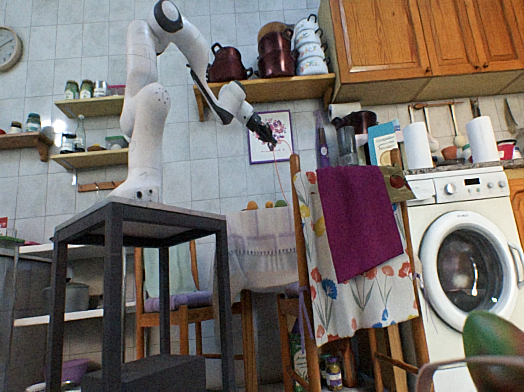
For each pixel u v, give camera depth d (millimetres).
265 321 1977
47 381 882
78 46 2316
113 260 732
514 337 374
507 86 2273
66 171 2122
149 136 1038
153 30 1172
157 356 1070
